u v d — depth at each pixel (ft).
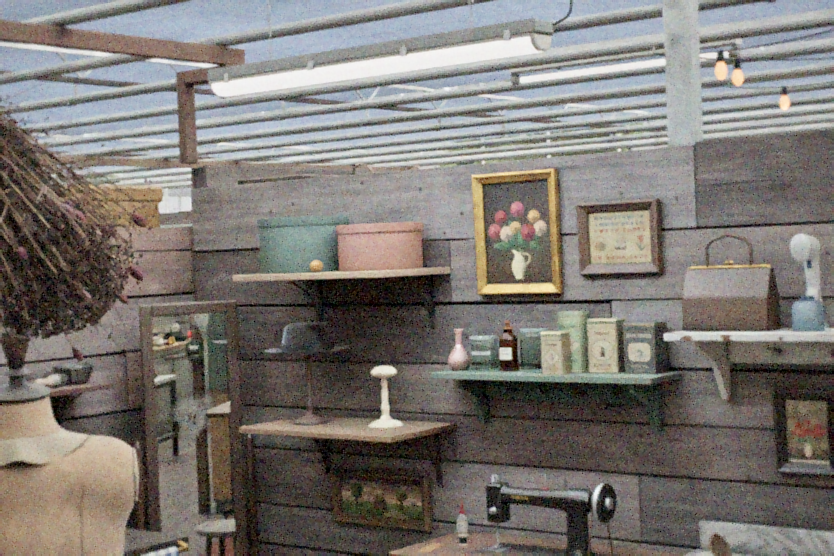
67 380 17.146
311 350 17.065
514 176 16.082
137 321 18.683
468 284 16.651
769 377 14.405
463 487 16.819
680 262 14.964
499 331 16.405
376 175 17.439
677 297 15.001
